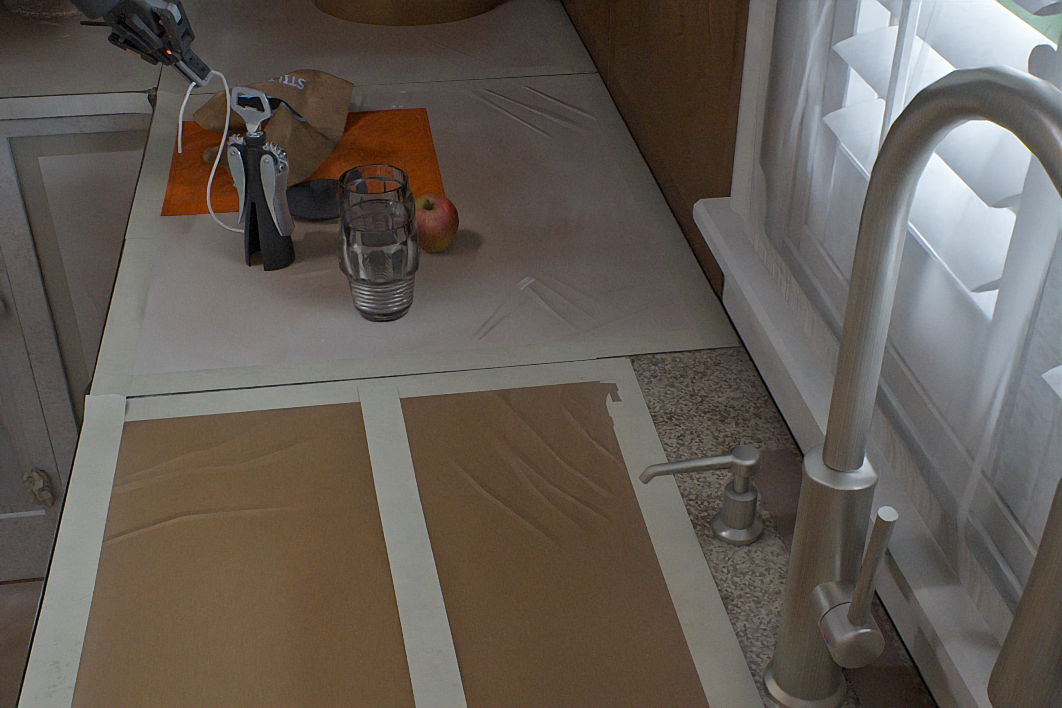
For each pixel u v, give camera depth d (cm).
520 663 96.8
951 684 86.7
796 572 85.1
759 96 114.7
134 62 192.8
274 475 114.0
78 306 205.1
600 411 120.4
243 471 114.1
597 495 111.3
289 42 200.1
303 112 170.9
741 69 122.9
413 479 113.9
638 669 95.3
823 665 88.0
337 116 171.4
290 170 160.1
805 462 81.5
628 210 153.4
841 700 90.6
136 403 120.5
